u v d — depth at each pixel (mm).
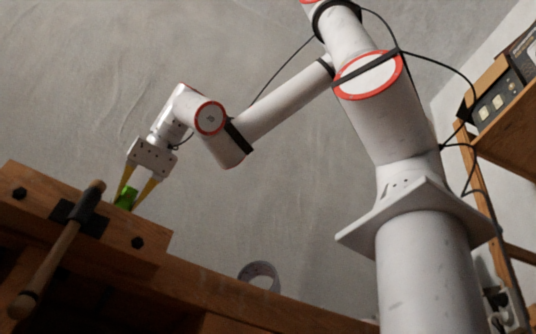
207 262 1369
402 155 659
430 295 452
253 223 1603
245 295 883
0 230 721
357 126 655
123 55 1914
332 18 917
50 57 1663
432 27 2878
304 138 2176
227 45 2407
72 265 760
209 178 1658
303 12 2831
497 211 2027
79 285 878
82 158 1411
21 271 695
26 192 718
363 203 2023
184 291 819
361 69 669
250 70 2349
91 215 743
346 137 2358
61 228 714
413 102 653
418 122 661
